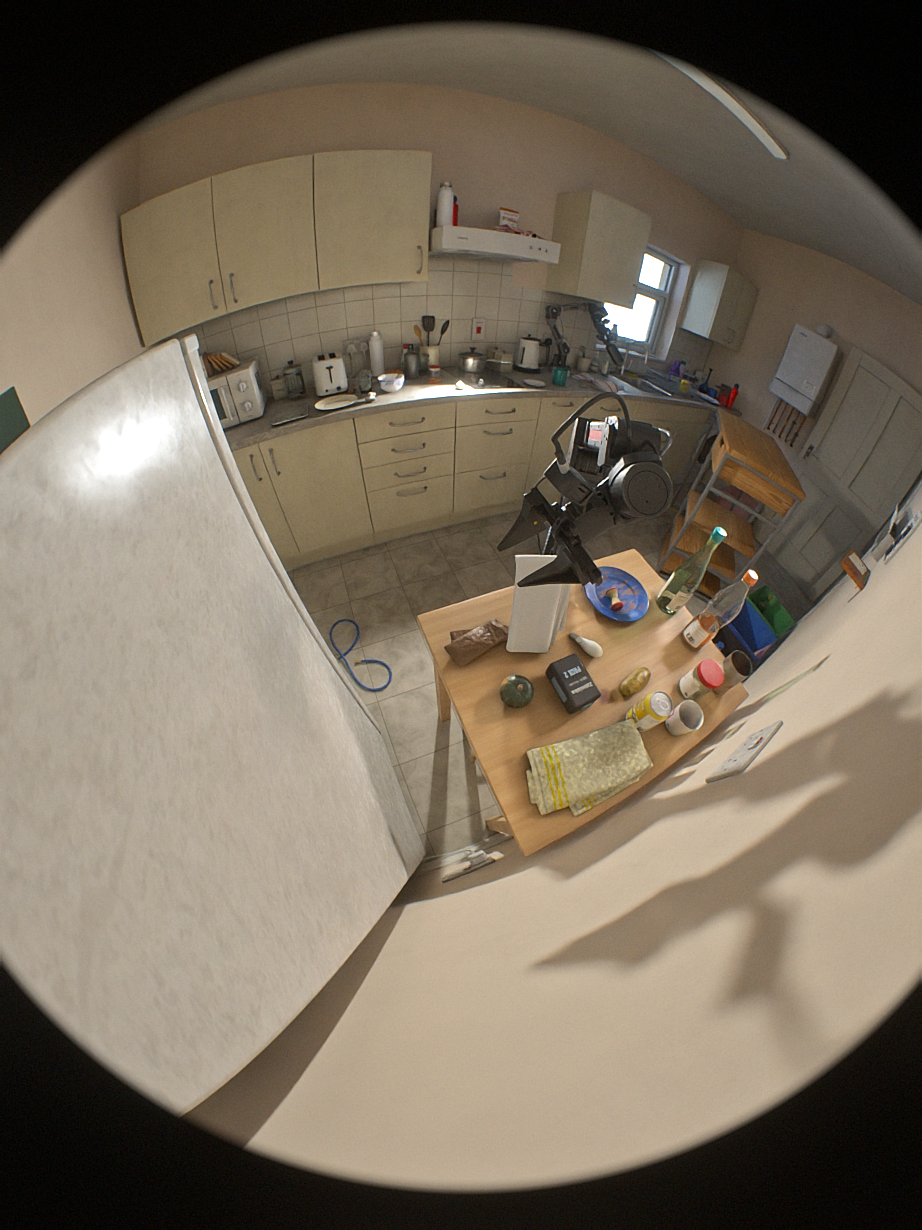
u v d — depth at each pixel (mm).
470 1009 126
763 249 991
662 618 854
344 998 161
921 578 211
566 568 381
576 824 544
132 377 121
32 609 55
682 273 1489
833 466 1469
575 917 229
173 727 135
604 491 375
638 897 207
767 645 1483
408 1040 94
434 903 482
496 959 199
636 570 960
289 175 427
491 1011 118
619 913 196
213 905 92
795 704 400
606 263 1152
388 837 580
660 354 2153
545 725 668
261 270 746
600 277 1227
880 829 62
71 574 80
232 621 268
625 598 882
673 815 369
